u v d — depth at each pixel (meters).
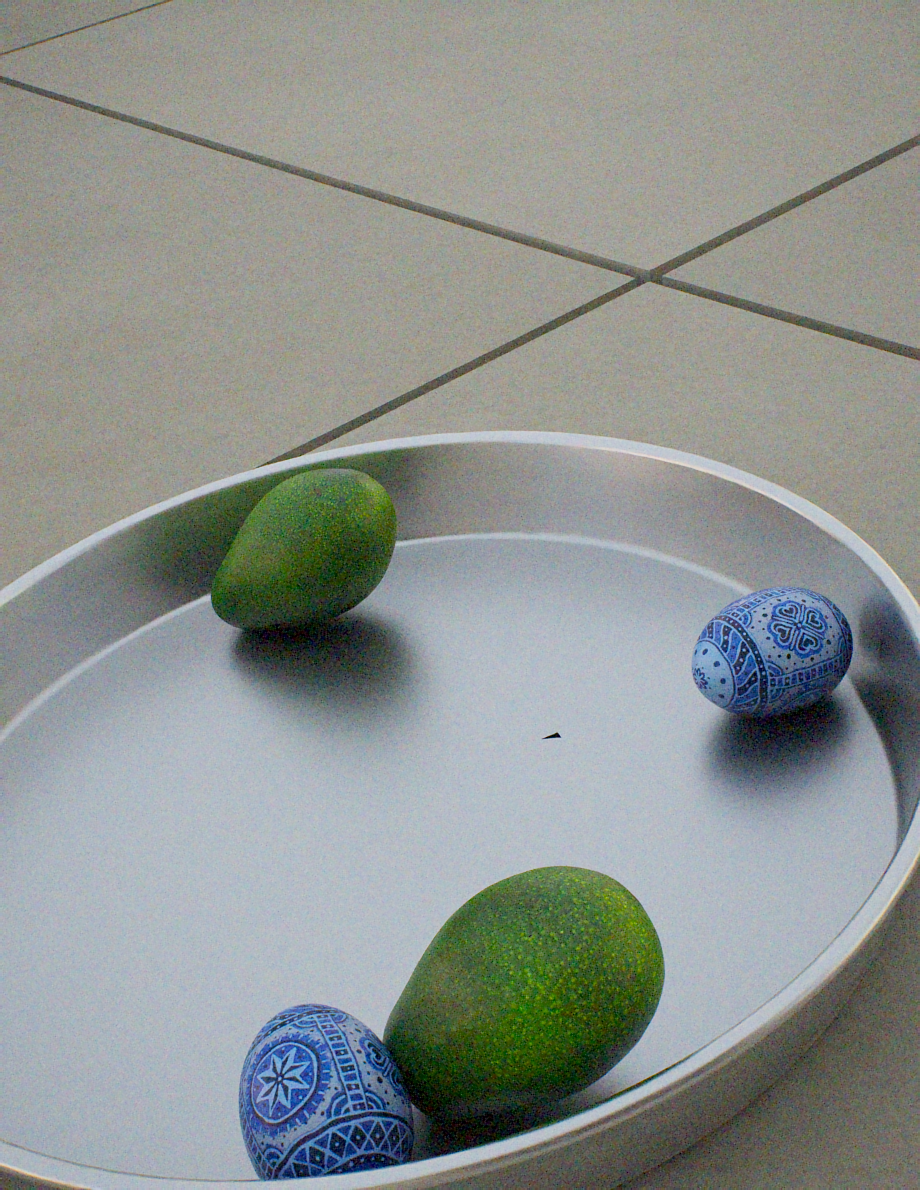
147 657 0.732
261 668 0.709
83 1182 0.431
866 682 0.621
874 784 0.580
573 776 0.611
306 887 0.585
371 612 0.732
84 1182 0.430
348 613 0.735
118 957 0.572
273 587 0.693
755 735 0.614
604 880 0.459
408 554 0.770
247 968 0.556
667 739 0.620
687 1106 0.448
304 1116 0.442
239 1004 0.542
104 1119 0.512
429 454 0.758
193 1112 0.508
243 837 0.614
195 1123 0.504
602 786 0.604
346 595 0.696
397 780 0.627
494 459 0.752
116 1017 0.548
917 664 0.561
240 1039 0.529
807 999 0.442
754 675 0.591
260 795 0.634
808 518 0.646
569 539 0.754
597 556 0.739
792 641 0.592
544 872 0.463
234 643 0.730
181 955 0.567
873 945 0.500
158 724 0.687
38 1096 0.525
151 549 0.746
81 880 0.610
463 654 0.691
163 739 0.677
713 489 0.692
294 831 0.612
